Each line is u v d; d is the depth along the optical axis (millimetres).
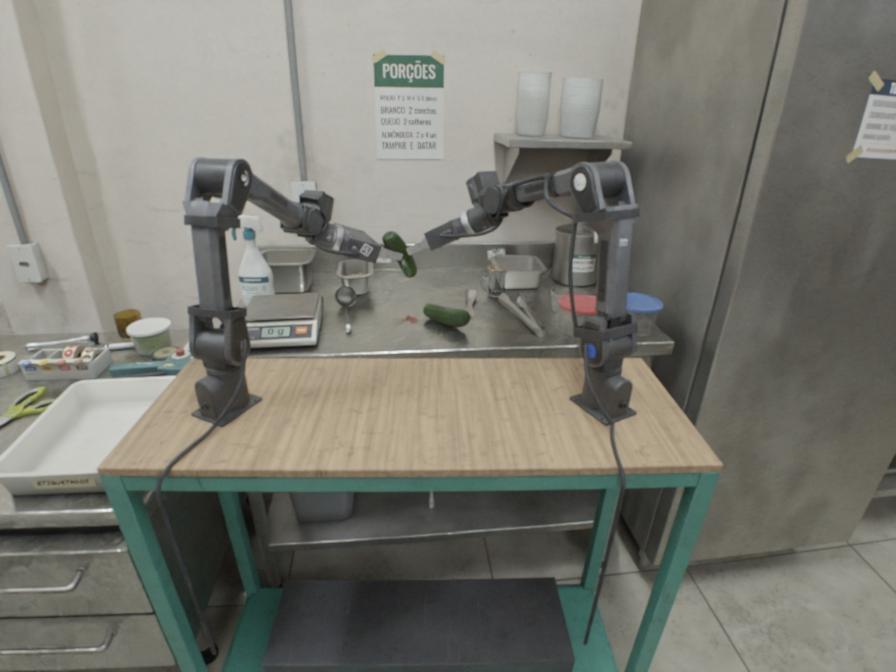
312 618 1209
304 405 924
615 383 872
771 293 1098
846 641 1400
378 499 1622
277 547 1451
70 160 1454
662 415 913
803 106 921
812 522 1479
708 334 1182
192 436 833
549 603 1258
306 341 1173
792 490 1401
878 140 966
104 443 1090
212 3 1336
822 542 1531
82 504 928
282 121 1492
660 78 1334
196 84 1420
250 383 989
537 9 1432
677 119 1266
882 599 1522
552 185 893
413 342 1220
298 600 1252
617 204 826
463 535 1510
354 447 817
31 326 1579
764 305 1110
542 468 780
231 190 783
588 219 807
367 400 943
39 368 1313
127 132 1453
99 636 1001
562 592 1400
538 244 1728
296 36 1396
